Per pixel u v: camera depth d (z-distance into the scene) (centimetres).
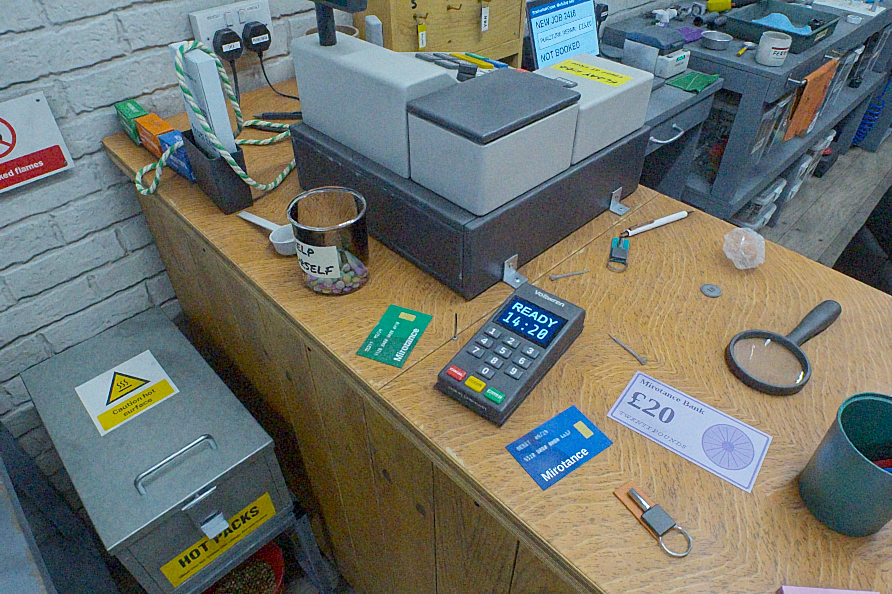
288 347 80.9
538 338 58.0
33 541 67.7
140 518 82.0
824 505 45.3
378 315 65.8
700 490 49.0
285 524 105.8
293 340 77.6
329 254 63.9
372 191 71.6
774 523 46.5
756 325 64.6
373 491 83.4
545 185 67.5
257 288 70.9
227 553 99.0
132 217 113.0
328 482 101.9
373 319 65.3
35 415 117.4
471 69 74.7
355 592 144.5
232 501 93.3
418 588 91.1
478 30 136.8
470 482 51.0
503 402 53.2
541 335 58.2
